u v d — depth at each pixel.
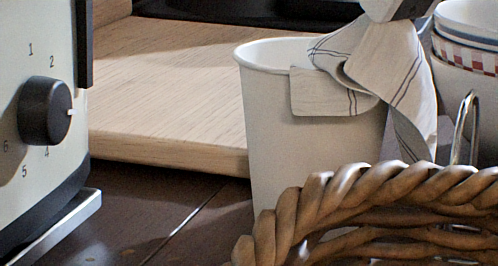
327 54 0.483
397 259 0.422
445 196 0.415
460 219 0.423
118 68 0.749
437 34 0.612
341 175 0.408
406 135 0.500
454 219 0.423
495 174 0.418
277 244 0.355
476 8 0.663
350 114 0.473
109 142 0.607
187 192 0.582
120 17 0.910
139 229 0.530
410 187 0.415
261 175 0.521
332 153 0.504
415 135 0.496
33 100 0.432
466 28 0.573
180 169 0.599
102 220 0.540
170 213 0.552
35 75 0.444
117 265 0.488
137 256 0.499
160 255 0.500
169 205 0.562
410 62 0.476
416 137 0.496
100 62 0.765
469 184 0.411
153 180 0.599
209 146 0.590
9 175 0.435
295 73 0.484
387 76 0.471
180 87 0.705
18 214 0.446
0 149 0.426
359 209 0.413
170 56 0.789
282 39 0.556
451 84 0.593
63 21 0.476
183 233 0.527
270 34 0.875
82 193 0.530
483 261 0.418
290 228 0.362
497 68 0.564
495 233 0.416
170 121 0.629
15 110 0.435
